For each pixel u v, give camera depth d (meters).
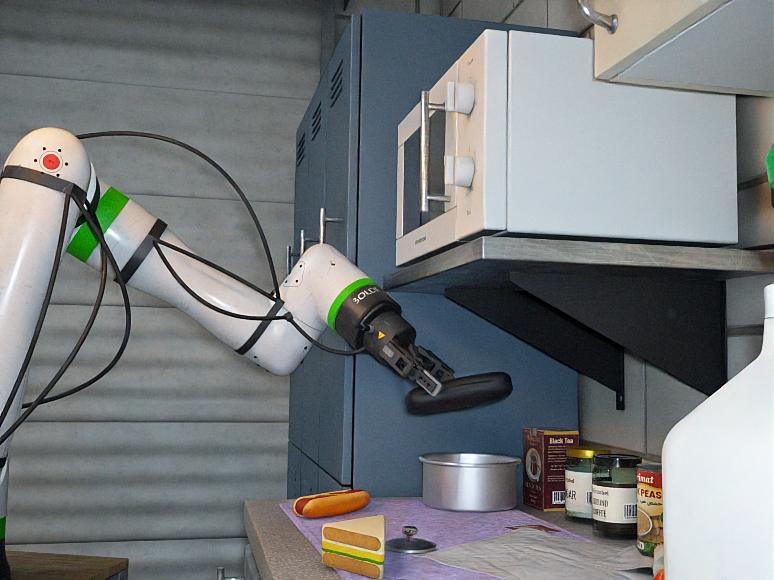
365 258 1.530
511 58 1.063
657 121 1.103
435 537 1.142
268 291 2.460
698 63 0.895
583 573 0.957
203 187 2.444
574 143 1.074
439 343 1.549
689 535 0.457
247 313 1.361
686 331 1.182
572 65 1.081
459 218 1.134
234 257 2.446
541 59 1.072
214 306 1.285
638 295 1.170
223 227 2.443
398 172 1.487
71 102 2.379
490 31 1.060
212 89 2.482
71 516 2.275
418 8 2.670
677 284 1.184
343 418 1.502
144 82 2.439
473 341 1.564
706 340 1.188
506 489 1.353
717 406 0.468
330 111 1.771
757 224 1.130
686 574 0.459
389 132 1.558
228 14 2.513
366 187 1.540
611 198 1.080
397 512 1.323
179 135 2.440
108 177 2.392
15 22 2.378
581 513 1.281
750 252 1.079
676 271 1.092
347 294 1.328
